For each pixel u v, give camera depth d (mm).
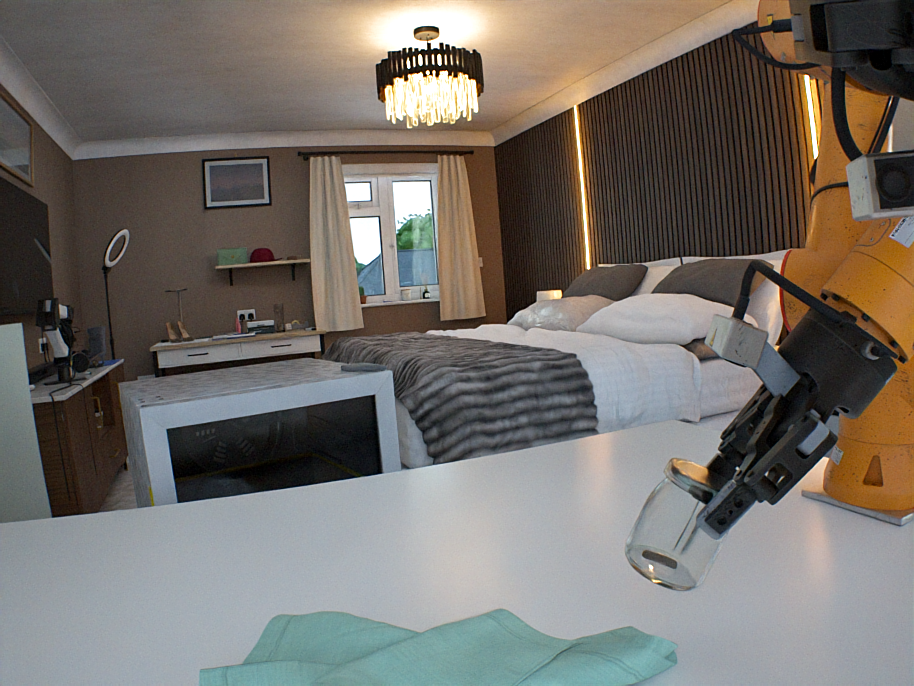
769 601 474
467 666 405
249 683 386
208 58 3154
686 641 438
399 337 3527
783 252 2816
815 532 591
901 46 140
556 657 411
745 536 610
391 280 5624
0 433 1405
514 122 5212
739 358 367
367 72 3727
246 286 4995
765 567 536
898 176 203
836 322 362
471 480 903
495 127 5433
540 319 3693
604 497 782
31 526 755
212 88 3655
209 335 4909
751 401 462
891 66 204
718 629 447
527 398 2064
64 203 4110
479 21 3054
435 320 5613
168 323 4481
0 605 524
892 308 341
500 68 3835
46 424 2158
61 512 2191
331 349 3656
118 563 643
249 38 2971
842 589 469
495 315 5825
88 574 610
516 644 440
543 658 408
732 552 578
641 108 3721
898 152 203
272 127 4769
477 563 623
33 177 3231
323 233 5120
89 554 666
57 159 3909
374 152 5199
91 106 3578
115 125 4071
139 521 782
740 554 571
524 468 941
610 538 653
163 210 4706
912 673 339
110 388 3208
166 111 3963
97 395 3179
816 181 538
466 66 2949
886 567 489
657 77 3533
